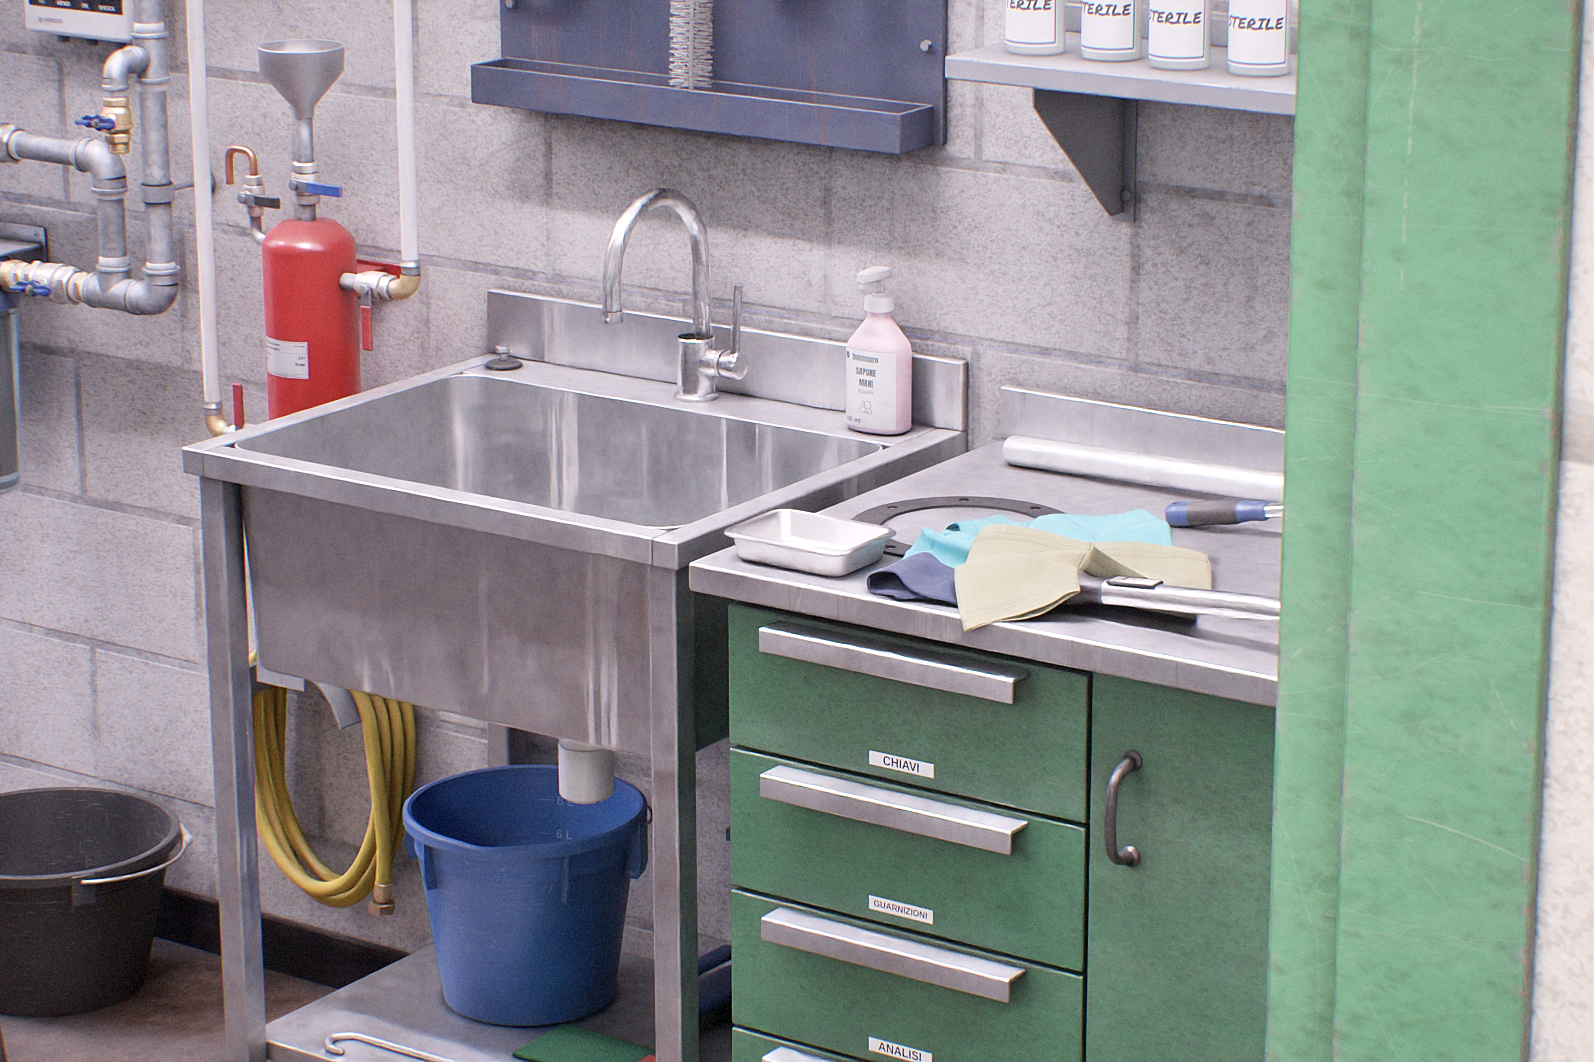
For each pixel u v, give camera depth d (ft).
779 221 14.781
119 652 17.383
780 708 12.932
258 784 16.699
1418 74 2.721
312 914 17.068
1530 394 2.729
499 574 13.718
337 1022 15.163
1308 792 2.930
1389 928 2.894
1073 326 14.142
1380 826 2.878
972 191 14.256
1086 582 12.231
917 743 12.643
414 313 15.931
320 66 15.346
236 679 14.527
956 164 14.269
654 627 13.277
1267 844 11.970
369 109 15.817
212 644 14.510
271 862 17.139
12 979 16.684
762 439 14.633
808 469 14.538
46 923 16.541
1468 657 2.804
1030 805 12.444
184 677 17.183
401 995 15.417
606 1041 14.911
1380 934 2.899
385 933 16.840
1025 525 13.129
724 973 15.289
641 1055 14.783
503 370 15.416
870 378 14.374
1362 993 2.920
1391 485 2.808
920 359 14.502
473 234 15.655
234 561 14.417
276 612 14.405
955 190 14.297
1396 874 2.880
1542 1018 2.860
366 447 14.992
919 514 13.406
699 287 14.872
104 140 16.707
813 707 12.853
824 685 12.805
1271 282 13.637
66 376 17.171
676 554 13.101
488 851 14.747
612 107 14.768
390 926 16.813
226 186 16.364
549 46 15.166
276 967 17.238
